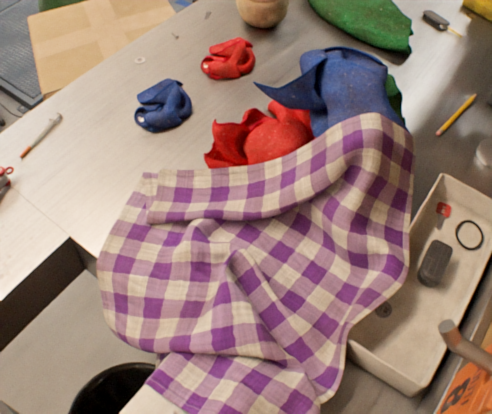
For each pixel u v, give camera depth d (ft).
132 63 2.883
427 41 3.121
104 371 3.213
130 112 2.608
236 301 1.803
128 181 2.308
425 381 1.621
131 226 2.141
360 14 3.119
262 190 2.171
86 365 4.552
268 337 1.763
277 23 3.083
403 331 1.849
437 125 2.598
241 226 2.155
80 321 4.839
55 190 2.267
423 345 1.811
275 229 2.148
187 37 3.059
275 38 3.066
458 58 3.017
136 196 2.247
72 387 4.407
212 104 2.653
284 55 2.951
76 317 4.864
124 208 2.203
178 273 1.989
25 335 4.711
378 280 1.821
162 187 2.260
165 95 2.565
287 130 2.225
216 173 2.245
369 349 1.804
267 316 1.871
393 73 2.875
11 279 1.964
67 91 2.721
